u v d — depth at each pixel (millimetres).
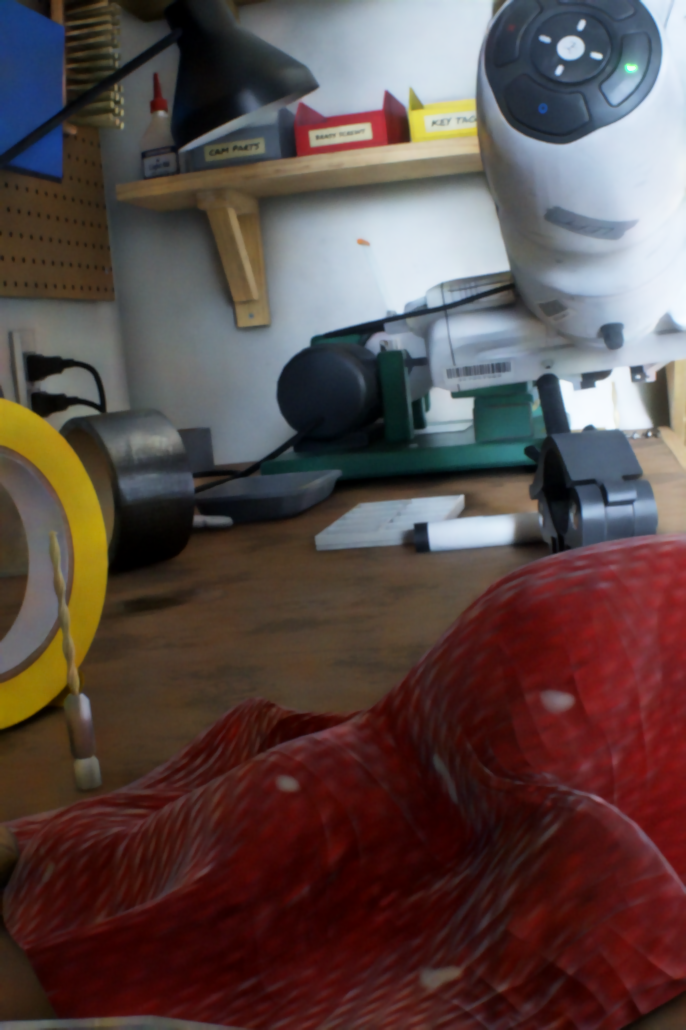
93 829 278
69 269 1408
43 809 352
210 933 230
